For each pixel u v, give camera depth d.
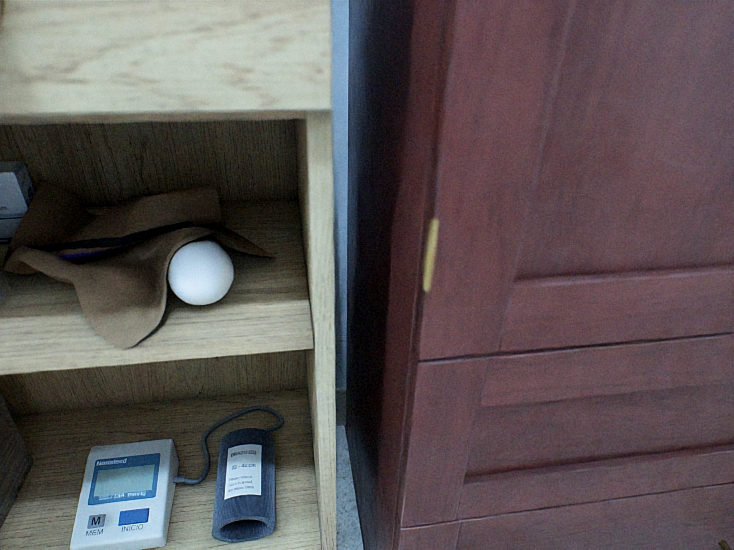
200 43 0.308
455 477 0.465
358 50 0.556
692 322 0.404
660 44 0.289
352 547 0.804
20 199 0.573
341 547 0.804
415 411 0.409
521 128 0.294
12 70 0.301
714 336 0.418
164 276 0.486
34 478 0.755
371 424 0.642
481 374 0.398
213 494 0.742
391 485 0.524
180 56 0.310
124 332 0.471
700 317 0.402
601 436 0.480
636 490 0.527
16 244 0.559
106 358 0.459
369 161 0.531
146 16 0.296
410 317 0.391
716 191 0.349
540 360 0.400
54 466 0.772
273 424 0.849
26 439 0.810
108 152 0.649
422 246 0.349
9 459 0.715
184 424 0.843
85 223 0.637
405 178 0.378
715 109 0.316
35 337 0.466
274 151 0.681
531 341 0.388
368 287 0.593
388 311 0.479
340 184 0.740
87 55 0.302
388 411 0.514
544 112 0.291
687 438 0.504
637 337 0.403
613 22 0.278
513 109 0.287
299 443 0.819
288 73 0.325
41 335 0.468
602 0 0.271
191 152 0.665
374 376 0.591
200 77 0.318
